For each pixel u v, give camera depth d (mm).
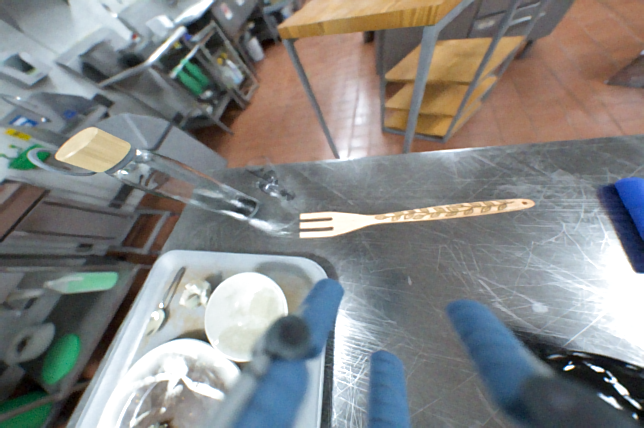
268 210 349
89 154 158
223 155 2054
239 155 1957
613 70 1123
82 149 154
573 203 210
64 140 1317
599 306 170
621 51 1160
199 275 326
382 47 899
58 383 1081
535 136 1088
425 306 209
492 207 221
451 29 1221
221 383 225
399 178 293
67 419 1189
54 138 1300
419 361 190
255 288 271
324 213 299
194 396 233
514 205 215
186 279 331
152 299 330
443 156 287
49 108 1387
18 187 1009
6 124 1182
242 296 270
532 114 1157
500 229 220
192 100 1711
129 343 300
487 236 221
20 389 1317
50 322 1349
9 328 1276
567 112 1094
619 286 171
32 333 1219
